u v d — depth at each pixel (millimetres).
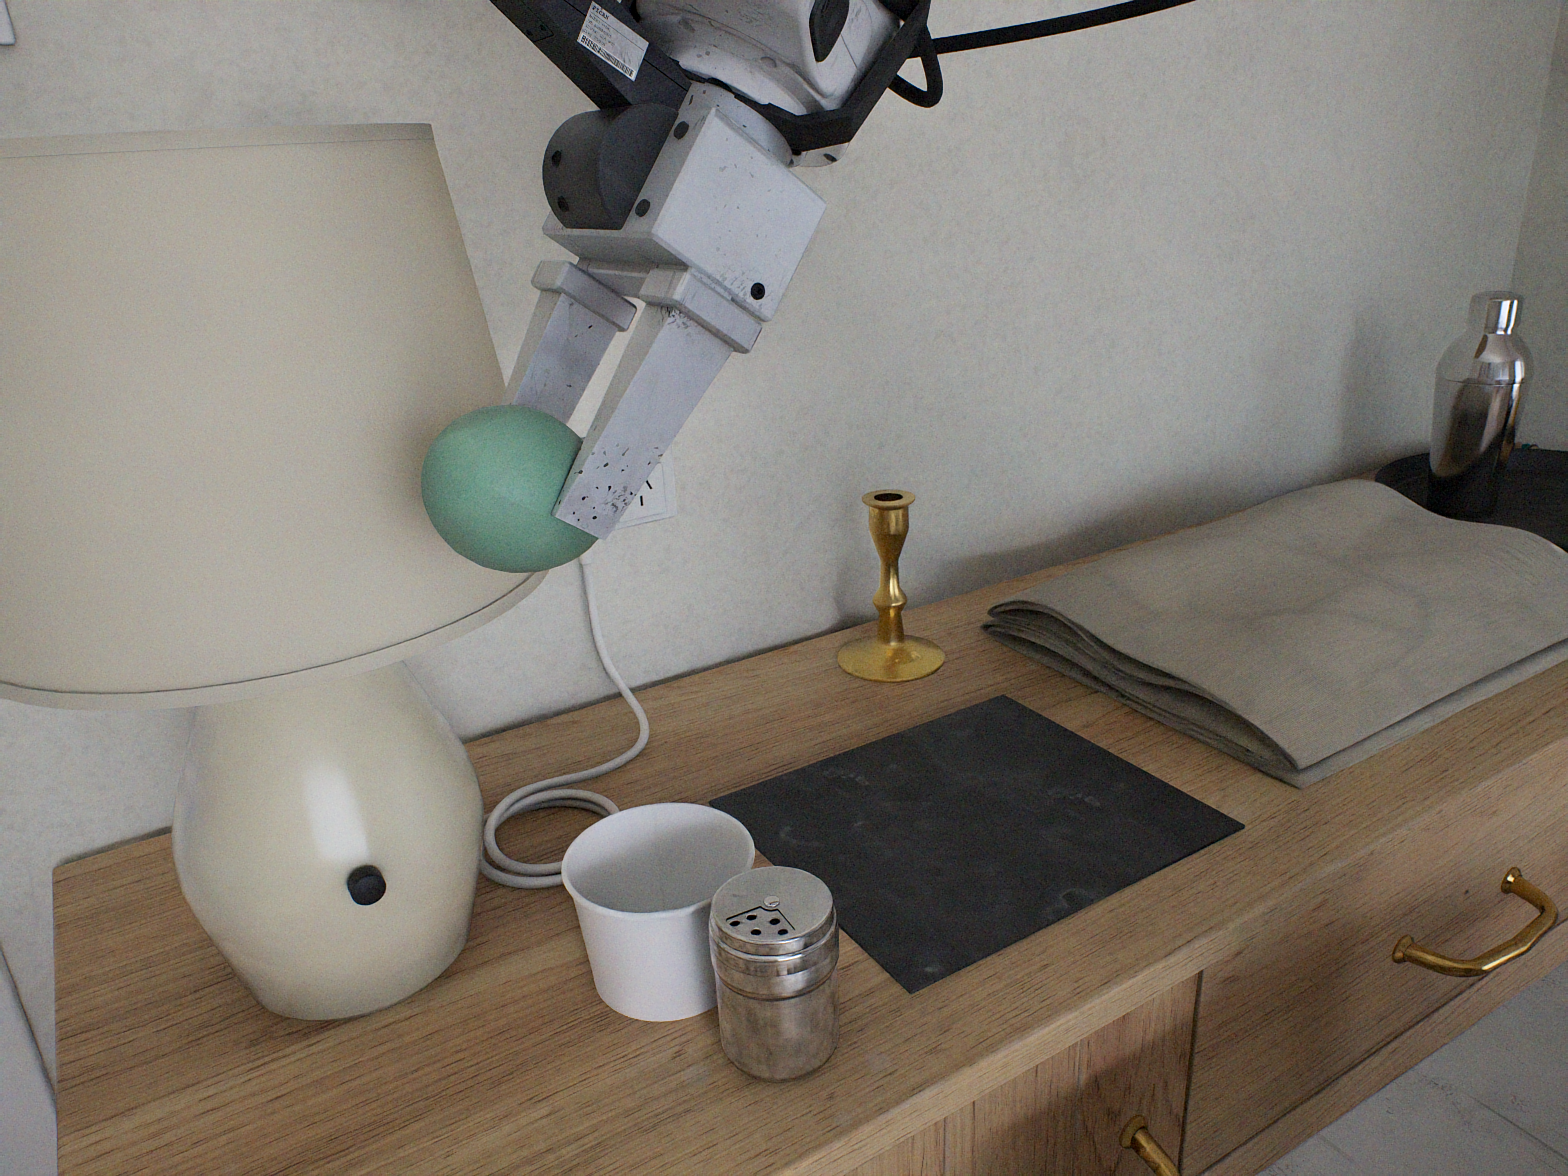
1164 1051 628
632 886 631
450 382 476
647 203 377
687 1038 558
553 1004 585
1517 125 1346
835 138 410
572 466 387
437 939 586
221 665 430
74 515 413
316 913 533
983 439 1052
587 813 750
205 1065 557
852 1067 536
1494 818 765
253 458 420
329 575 439
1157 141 1057
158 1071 555
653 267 401
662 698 899
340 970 555
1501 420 1131
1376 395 1357
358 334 437
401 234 452
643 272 405
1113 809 720
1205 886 648
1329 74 1151
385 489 449
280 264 414
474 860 599
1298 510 1029
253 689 434
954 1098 531
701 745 826
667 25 393
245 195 405
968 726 828
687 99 399
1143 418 1157
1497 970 847
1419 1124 520
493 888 679
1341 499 1050
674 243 376
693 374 387
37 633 429
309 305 422
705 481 911
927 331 982
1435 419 1175
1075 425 1109
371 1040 568
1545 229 1390
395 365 450
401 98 715
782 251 401
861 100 396
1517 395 1122
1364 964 727
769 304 404
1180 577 925
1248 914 625
